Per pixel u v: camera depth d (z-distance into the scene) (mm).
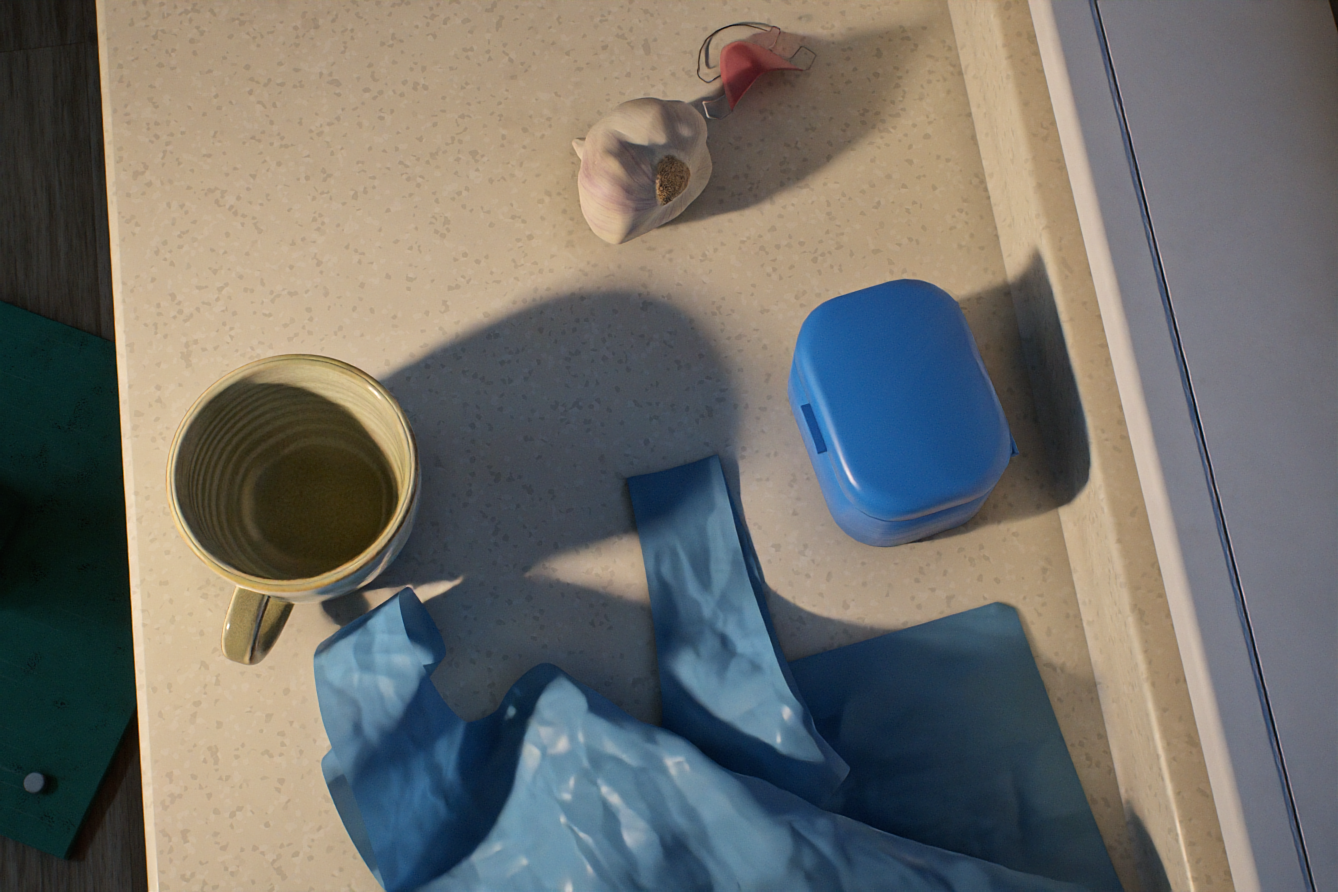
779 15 895
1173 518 682
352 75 883
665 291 850
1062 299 797
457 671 795
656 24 892
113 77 881
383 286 850
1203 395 696
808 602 806
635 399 834
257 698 791
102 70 884
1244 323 705
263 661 796
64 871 1620
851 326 779
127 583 1686
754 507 819
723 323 846
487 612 803
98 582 1686
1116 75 737
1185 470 687
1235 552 678
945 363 774
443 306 847
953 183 868
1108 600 779
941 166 871
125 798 1640
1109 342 718
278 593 743
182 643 798
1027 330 843
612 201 811
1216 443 691
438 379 836
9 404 1737
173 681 793
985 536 816
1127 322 705
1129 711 770
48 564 1690
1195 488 685
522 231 859
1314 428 693
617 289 850
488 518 816
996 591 808
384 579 808
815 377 773
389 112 877
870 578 810
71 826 1619
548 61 886
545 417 831
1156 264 713
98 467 1719
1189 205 720
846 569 811
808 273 853
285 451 814
